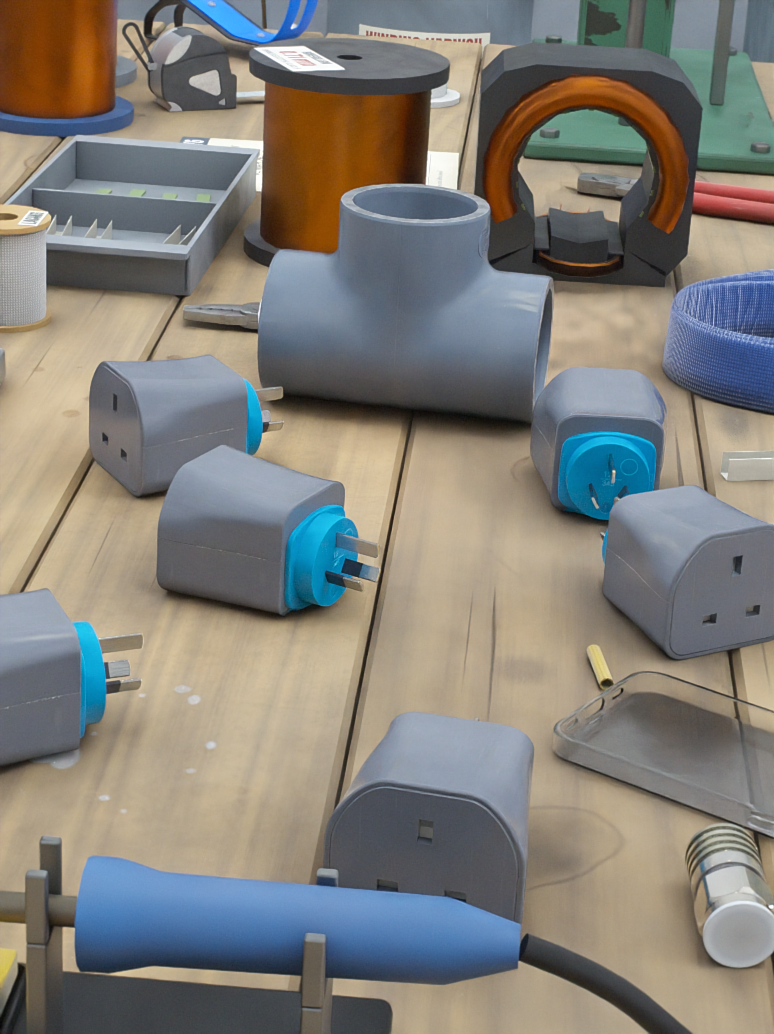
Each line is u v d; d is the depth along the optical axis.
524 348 1.136
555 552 1.028
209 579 0.948
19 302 1.273
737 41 3.727
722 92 1.861
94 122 1.714
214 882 0.623
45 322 1.288
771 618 0.947
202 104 1.809
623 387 1.084
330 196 1.392
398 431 1.161
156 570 0.956
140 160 1.572
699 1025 0.696
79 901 0.614
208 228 1.397
